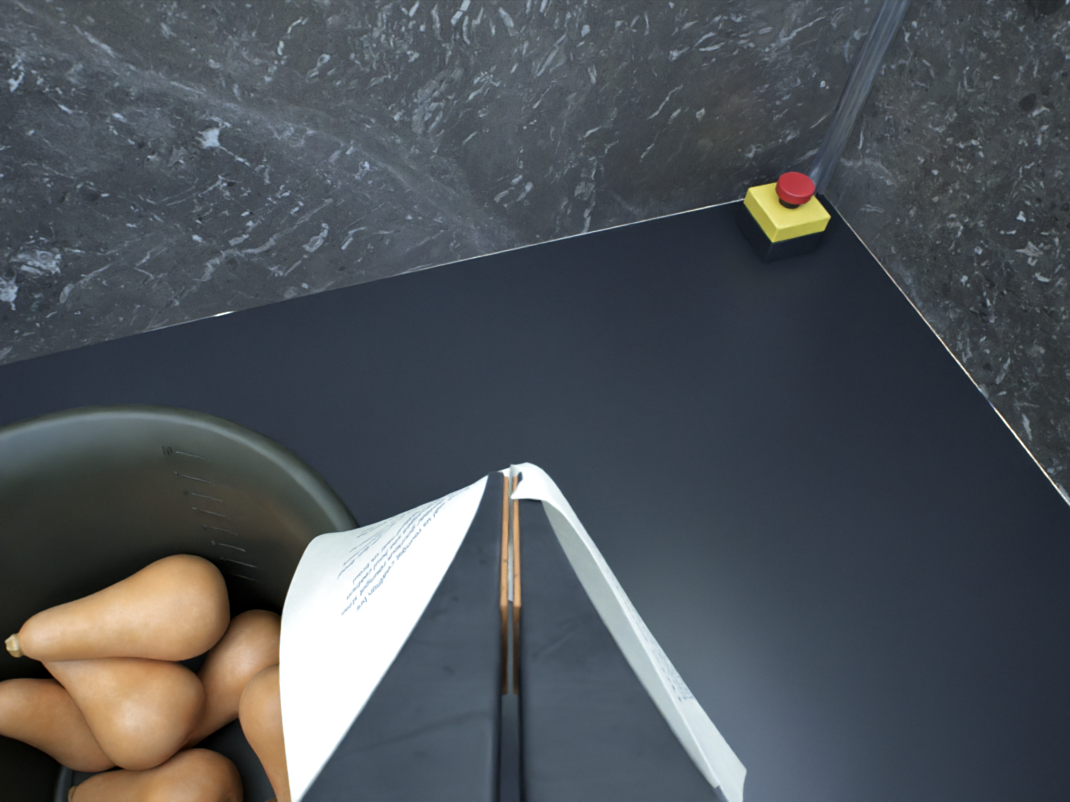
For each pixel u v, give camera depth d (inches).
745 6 25.83
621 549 24.57
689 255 32.30
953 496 26.24
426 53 23.29
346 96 23.56
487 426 26.98
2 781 17.93
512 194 29.44
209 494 16.93
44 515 16.70
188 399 27.02
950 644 23.25
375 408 27.18
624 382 28.35
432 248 30.37
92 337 27.99
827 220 31.15
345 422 26.79
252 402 27.08
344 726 7.99
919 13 26.96
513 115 26.36
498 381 28.10
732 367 28.99
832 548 24.92
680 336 29.74
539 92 25.93
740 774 7.63
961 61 25.81
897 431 27.68
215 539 18.70
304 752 8.35
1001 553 25.08
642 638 6.10
